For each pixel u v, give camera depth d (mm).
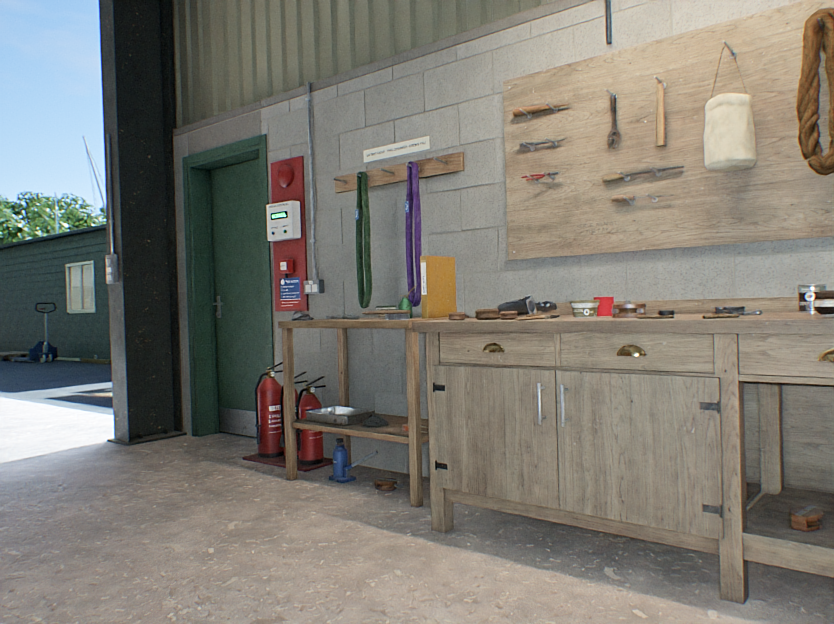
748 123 2574
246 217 5035
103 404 7207
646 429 2283
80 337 13750
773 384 2570
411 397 3235
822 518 2233
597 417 2392
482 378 2694
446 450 2817
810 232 2567
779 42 2615
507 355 2646
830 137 2448
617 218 3042
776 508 2351
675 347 2238
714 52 2764
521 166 3343
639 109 2965
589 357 2430
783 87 2611
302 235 4375
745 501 2162
